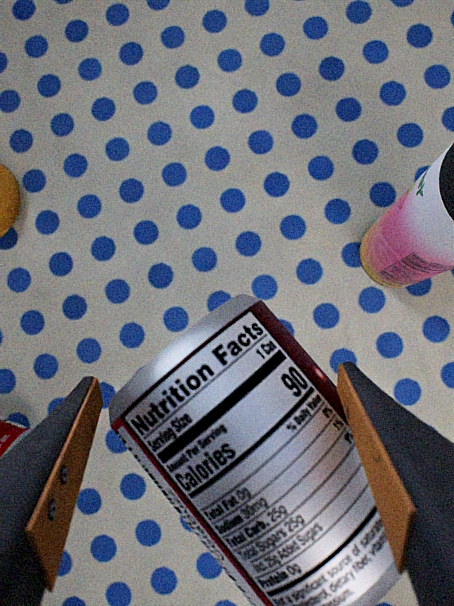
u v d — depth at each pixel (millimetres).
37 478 108
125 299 379
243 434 130
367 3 382
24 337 383
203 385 132
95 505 368
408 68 376
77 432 127
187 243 378
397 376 359
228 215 378
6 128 397
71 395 139
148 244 381
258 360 138
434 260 251
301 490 128
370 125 375
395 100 375
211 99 386
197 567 359
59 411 132
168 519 363
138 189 385
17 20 404
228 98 385
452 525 89
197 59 389
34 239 388
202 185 381
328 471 131
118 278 380
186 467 134
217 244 377
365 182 372
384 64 378
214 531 137
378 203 370
